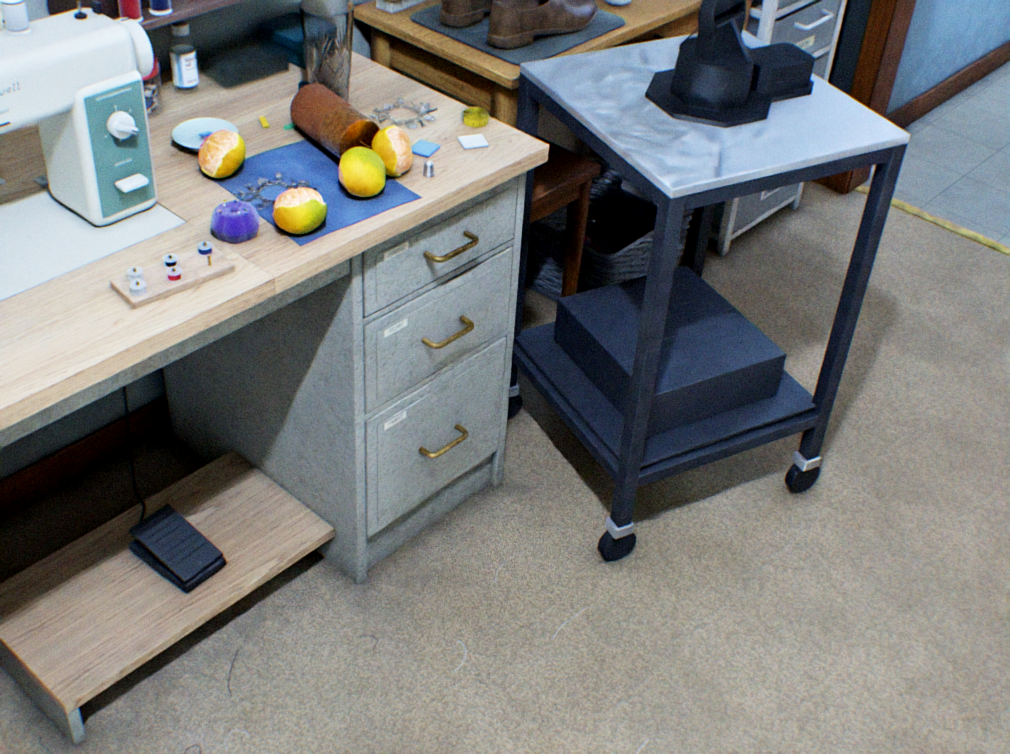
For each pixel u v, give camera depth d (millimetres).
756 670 2132
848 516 2447
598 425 2280
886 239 3293
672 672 2118
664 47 2234
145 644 1975
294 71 2159
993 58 4145
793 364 2832
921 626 2233
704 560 2330
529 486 2462
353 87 2122
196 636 2120
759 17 2806
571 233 2692
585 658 2131
